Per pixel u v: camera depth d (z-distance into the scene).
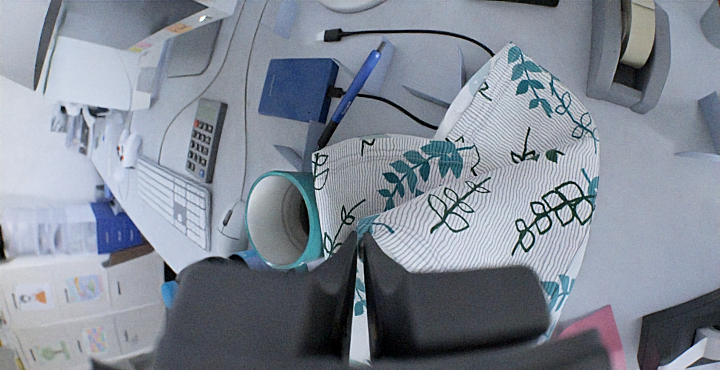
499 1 0.225
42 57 0.147
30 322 0.929
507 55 0.211
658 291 0.145
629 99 0.153
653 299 0.146
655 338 0.115
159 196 0.553
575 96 0.192
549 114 0.204
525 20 0.213
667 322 0.119
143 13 0.317
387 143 0.240
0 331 0.710
